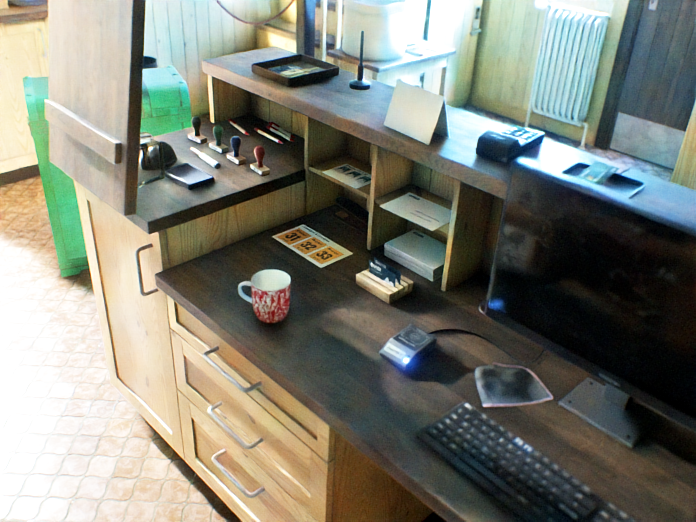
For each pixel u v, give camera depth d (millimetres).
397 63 3770
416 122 1580
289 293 1497
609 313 1186
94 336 2655
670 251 1069
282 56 2123
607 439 1256
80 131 1627
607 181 1419
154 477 2091
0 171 3612
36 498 2011
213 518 1975
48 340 2623
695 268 1049
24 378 2440
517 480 1148
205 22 4496
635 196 1368
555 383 1381
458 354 1447
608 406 1319
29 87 2714
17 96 3526
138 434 2236
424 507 1848
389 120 1639
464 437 1220
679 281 1074
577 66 4326
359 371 1388
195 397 1798
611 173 1430
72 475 2086
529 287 1293
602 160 1519
